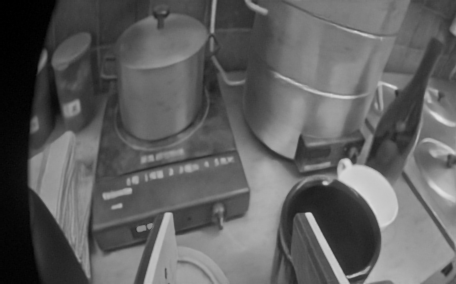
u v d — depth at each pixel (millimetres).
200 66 397
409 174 712
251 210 454
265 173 518
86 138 331
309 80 460
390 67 1076
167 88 333
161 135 365
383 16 435
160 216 95
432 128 938
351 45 440
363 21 421
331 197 389
